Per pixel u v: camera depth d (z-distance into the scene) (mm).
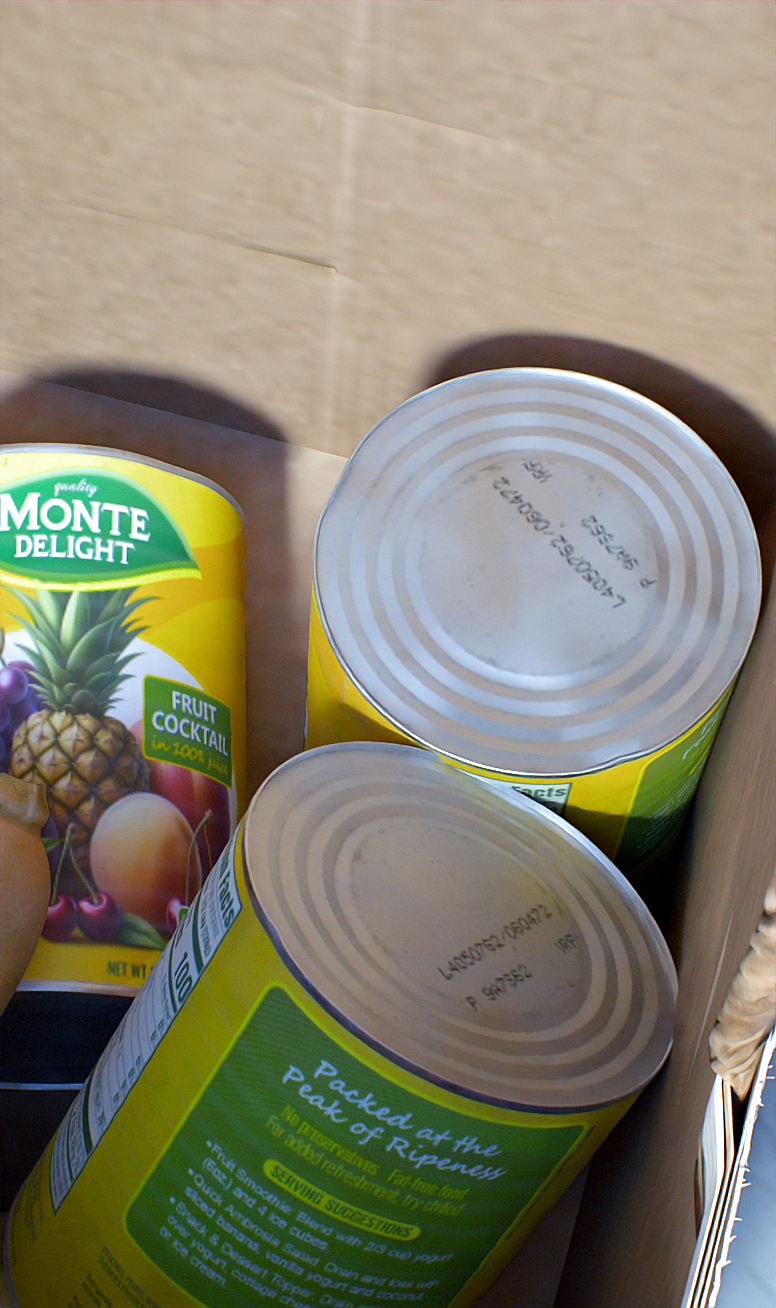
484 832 491
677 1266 378
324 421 619
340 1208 457
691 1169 391
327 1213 458
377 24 468
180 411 634
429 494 518
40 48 509
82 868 522
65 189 556
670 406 572
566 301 544
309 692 549
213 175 535
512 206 515
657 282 528
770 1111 586
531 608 509
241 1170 461
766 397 558
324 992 444
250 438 634
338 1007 441
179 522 556
